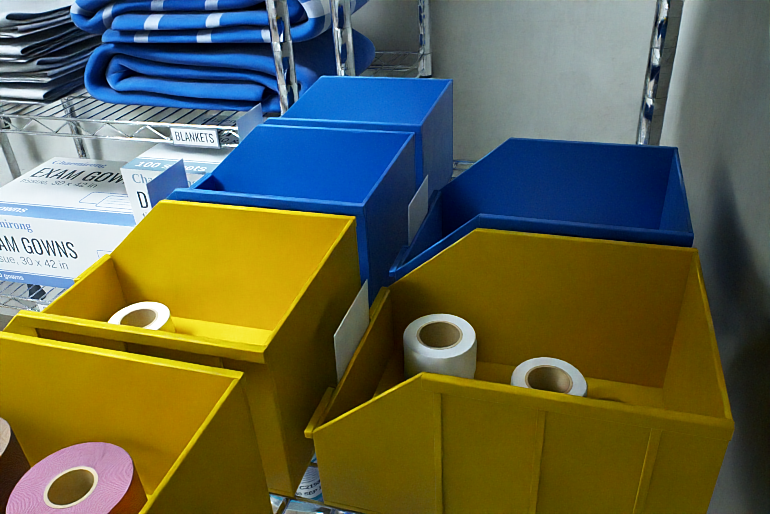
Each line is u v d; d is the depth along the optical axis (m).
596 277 0.397
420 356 0.392
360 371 0.399
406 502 0.344
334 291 0.404
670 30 0.631
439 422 0.304
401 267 0.463
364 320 0.407
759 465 0.331
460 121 1.315
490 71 1.245
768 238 0.358
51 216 1.208
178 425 0.331
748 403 0.362
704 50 0.631
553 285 0.409
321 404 0.355
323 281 0.384
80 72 1.154
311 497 0.791
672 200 0.474
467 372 0.401
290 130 0.588
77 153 1.658
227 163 0.627
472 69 1.253
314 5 0.873
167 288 0.510
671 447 0.274
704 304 0.327
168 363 0.310
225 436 0.291
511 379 0.406
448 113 0.682
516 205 0.562
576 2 1.140
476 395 0.288
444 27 1.228
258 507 0.332
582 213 0.547
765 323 0.347
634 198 0.527
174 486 0.255
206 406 0.316
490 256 0.411
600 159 0.519
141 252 0.498
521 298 0.421
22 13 1.007
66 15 1.086
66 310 0.468
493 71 1.244
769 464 0.316
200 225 0.467
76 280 0.482
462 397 0.294
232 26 0.932
